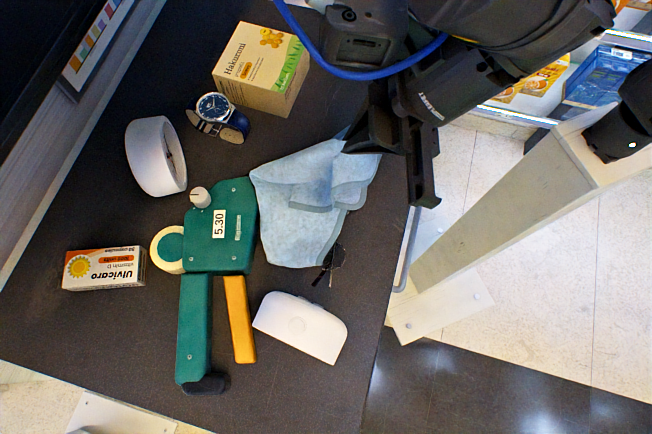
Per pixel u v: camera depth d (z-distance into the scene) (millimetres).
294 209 459
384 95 292
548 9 159
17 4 148
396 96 250
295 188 458
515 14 155
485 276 1343
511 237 691
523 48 182
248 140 501
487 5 146
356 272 439
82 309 429
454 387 1222
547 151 537
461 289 1315
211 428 387
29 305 431
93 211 470
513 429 1179
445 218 1405
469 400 1208
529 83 1070
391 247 449
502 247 800
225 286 409
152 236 458
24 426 1199
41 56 133
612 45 1072
